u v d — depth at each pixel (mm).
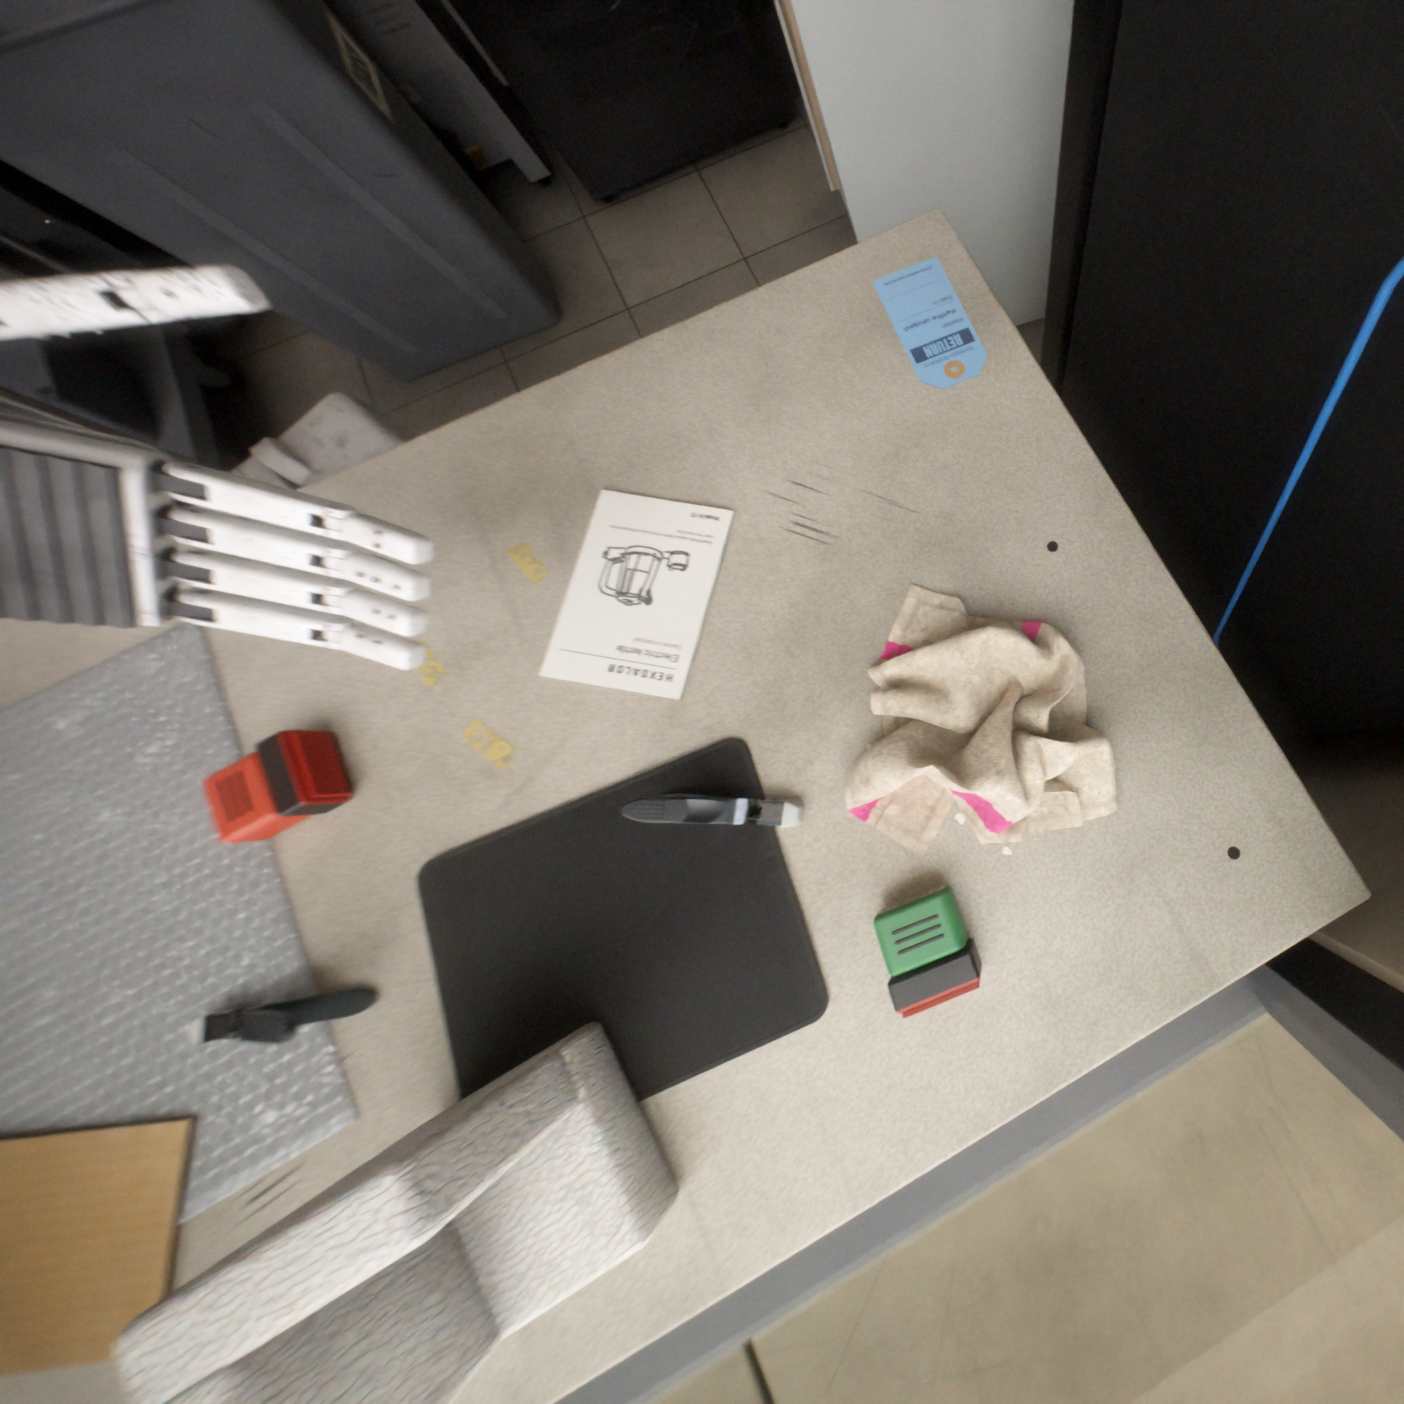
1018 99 899
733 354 435
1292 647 652
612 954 348
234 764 348
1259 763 375
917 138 903
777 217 1428
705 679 385
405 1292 261
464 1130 247
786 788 371
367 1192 218
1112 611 395
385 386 1332
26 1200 319
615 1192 294
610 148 1326
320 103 887
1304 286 412
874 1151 330
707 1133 332
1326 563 532
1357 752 794
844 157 894
